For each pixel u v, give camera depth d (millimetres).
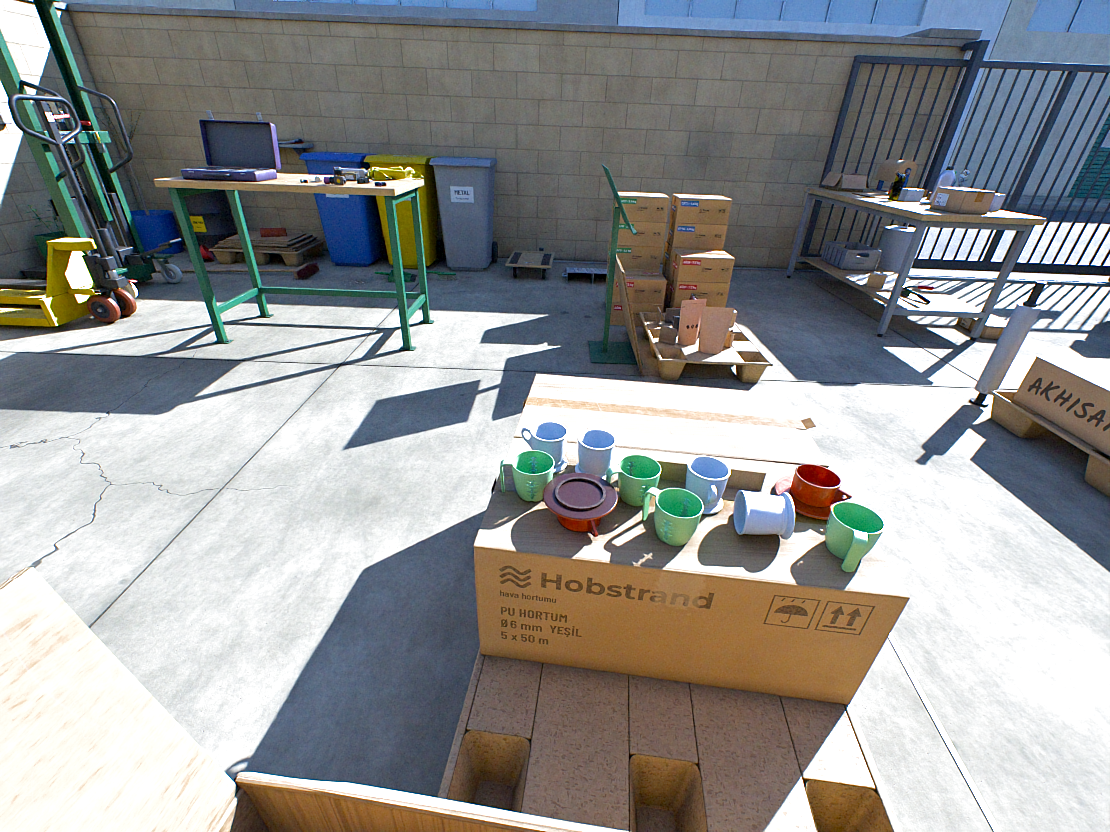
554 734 964
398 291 2766
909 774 1047
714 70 4338
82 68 4340
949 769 1058
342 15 4172
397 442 2079
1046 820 983
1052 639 1349
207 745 1050
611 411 1412
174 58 4354
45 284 3528
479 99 4471
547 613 1008
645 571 913
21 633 216
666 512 918
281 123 4589
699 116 4511
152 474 1838
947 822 975
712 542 970
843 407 2492
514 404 2403
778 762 934
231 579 1431
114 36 4283
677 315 3096
